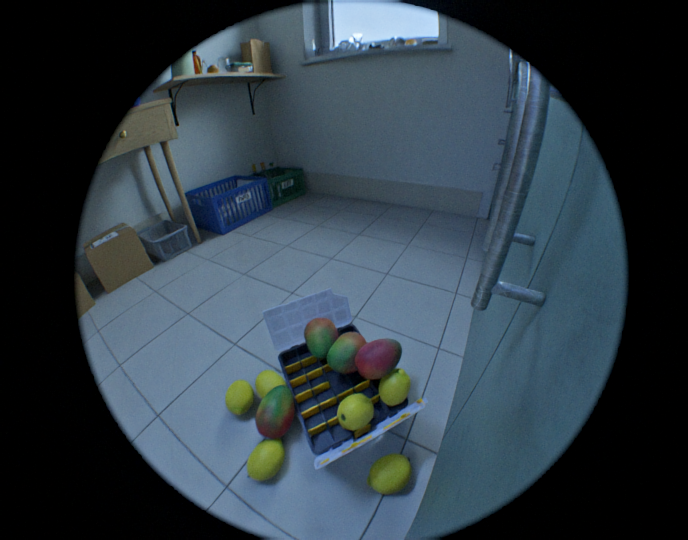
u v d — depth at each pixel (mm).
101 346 771
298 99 1750
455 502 165
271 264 1195
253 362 736
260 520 406
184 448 521
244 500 438
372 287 1018
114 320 889
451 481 213
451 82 1247
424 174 1620
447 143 1444
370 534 388
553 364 105
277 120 1941
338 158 1870
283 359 718
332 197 2013
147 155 1202
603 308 75
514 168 117
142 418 570
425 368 700
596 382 64
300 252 1282
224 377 692
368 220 1593
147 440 521
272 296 993
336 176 1951
